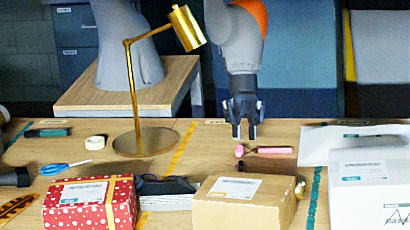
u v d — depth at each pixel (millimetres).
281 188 1796
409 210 1672
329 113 3860
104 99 2580
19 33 4740
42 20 4677
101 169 2171
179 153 2222
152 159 2203
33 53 4772
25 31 4727
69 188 1881
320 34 3718
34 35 4725
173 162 2174
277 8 3712
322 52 3750
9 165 2241
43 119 2536
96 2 2548
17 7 4677
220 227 1788
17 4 4669
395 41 3980
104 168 2175
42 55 4765
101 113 2548
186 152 2225
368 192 1667
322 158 2039
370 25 3969
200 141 2284
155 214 1922
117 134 2378
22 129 2475
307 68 3795
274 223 1738
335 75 3780
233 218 1767
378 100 4143
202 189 1824
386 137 2049
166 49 4320
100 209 1801
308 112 3879
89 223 1813
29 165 2231
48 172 2179
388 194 1664
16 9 4683
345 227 1702
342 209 1687
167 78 2709
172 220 1889
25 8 4669
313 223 1820
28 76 4839
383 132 2070
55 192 1868
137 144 2277
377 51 4023
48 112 4902
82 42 3974
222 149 2223
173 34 4459
